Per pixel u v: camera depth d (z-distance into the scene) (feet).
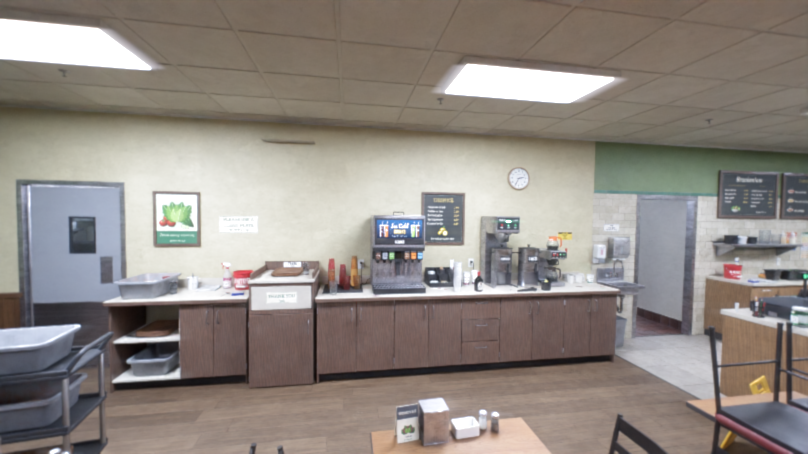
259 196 13.199
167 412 9.816
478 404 10.450
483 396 10.919
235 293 11.586
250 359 11.136
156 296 11.090
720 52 7.365
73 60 7.832
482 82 8.795
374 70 8.520
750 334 9.880
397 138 14.041
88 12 6.200
